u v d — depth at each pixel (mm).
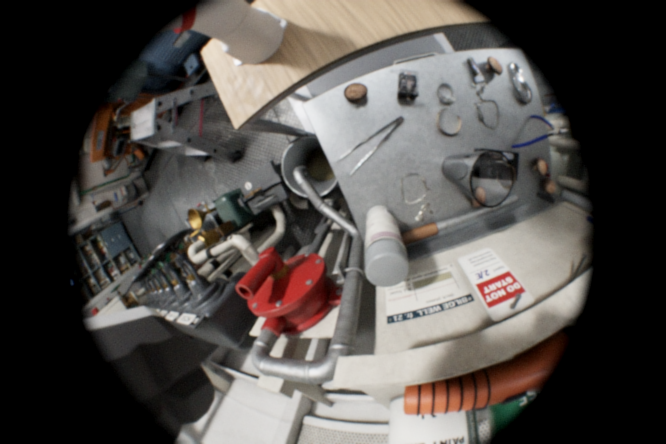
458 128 267
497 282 168
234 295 428
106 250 1998
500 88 191
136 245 2833
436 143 297
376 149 333
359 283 312
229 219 941
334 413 306
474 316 179
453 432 64
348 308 253
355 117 312
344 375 107
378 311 284
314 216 1410
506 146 247
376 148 329
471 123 255
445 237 367
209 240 732
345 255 1024
